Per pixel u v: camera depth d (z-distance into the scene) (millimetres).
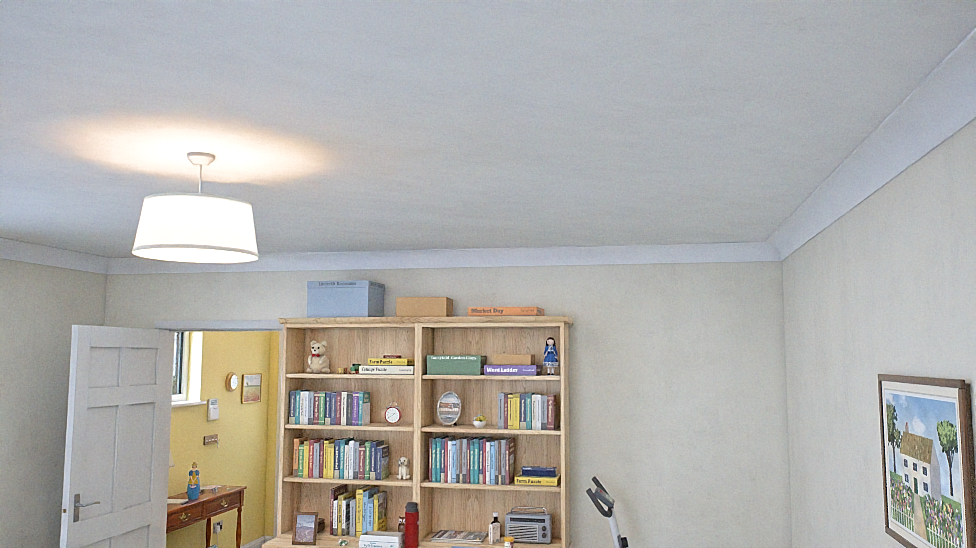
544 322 4436
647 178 2890
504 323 4483
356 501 4605
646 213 3594
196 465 6412
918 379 2157
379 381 4873
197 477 5922
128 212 3617
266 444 7583
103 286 5355
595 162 2655
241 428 7125
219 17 1527
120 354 4774
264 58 1737
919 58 1723
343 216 3700
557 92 1953
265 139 2388
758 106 2057
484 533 4586
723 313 4539
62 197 3278
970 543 1829
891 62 1747
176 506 5607
